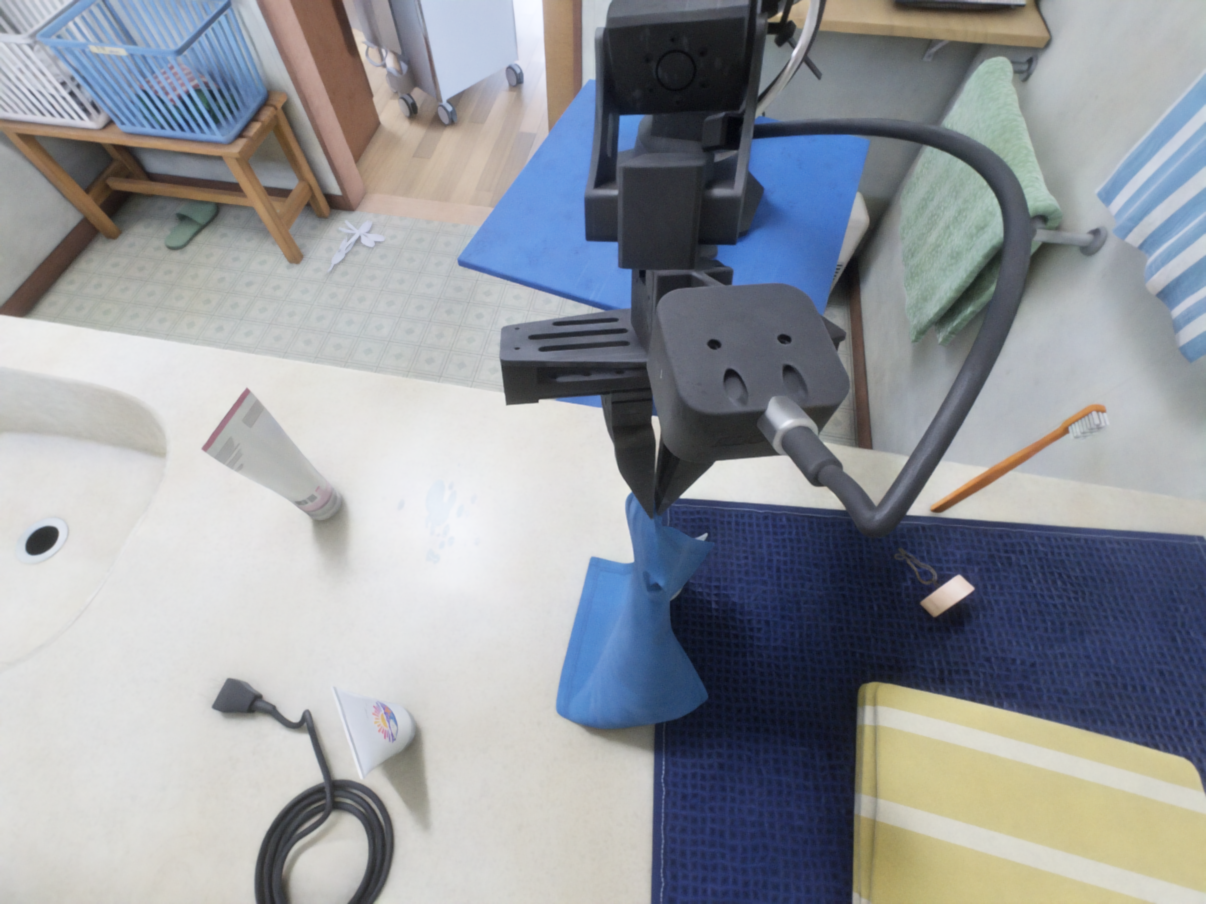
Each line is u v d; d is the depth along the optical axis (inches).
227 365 23.97
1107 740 15.08
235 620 18.70
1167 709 16.90
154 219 74.75
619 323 9.65
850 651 17.85
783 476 21.04
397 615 18.71
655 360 6.22
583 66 53.10
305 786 16.34
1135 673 17.40
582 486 20.95
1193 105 22.03
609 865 15.33
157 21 57.17
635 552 13.55
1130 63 29.87
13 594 24.70
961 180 37.84
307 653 18.15
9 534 26.09
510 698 17.42
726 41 6.49
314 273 69.39
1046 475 31.00
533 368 8.85
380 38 74.39
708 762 16.38
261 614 18.79
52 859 15.56
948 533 19.73
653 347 6.27
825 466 4.46
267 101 60.24
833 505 20.43
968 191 36.64
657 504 11.62
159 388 23.43
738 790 16.03
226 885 15.23
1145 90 28.60
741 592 18.79
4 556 25.57
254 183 60.33
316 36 67.15
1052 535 19.65
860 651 17.85
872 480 20.91
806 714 16.98
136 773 16.56
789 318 5.89
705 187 7.13
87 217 69.91
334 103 72.72
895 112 51.44
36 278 67.12
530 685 17.59
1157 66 28.11
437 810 16.00
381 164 79.88
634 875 15.21
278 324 65.39
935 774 14.55
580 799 16.09
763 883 14.98
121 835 15.81
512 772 16.44
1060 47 35.80
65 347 24.58
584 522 20.24
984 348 4.13
